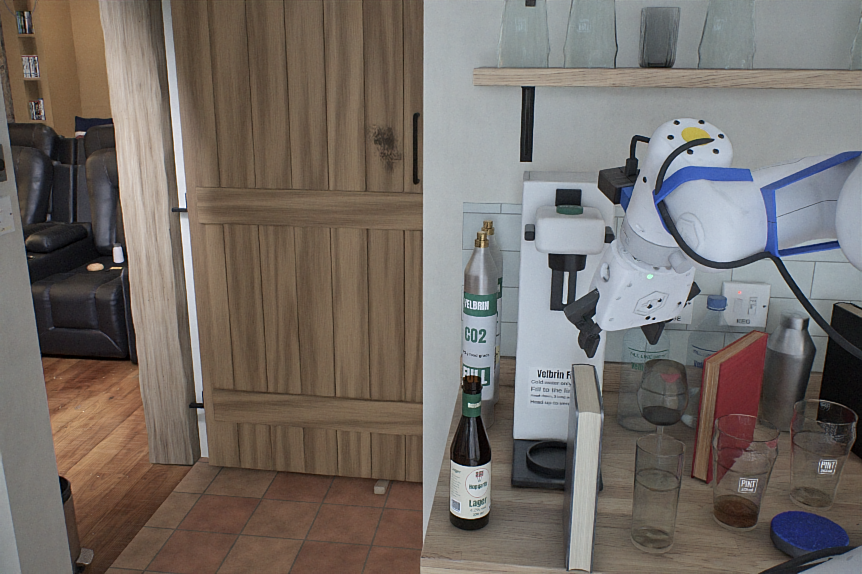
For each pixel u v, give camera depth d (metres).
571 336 1.294
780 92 1.421
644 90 1.451
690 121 0.712
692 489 1.242
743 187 0.652
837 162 0.622
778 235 0.654
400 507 2.851
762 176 0.664
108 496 2.914
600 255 1.250
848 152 0.637
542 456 1.303
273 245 2.811
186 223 2.928
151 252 2.896
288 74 2.632
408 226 2.695
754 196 0.647
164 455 3.139
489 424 1.441
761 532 1.130
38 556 2.033
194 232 2.842
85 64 7.369
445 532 1.128
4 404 1.876
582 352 1.299
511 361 1.613
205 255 2.861
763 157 1.457
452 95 1.499
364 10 2.538
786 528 1.091
